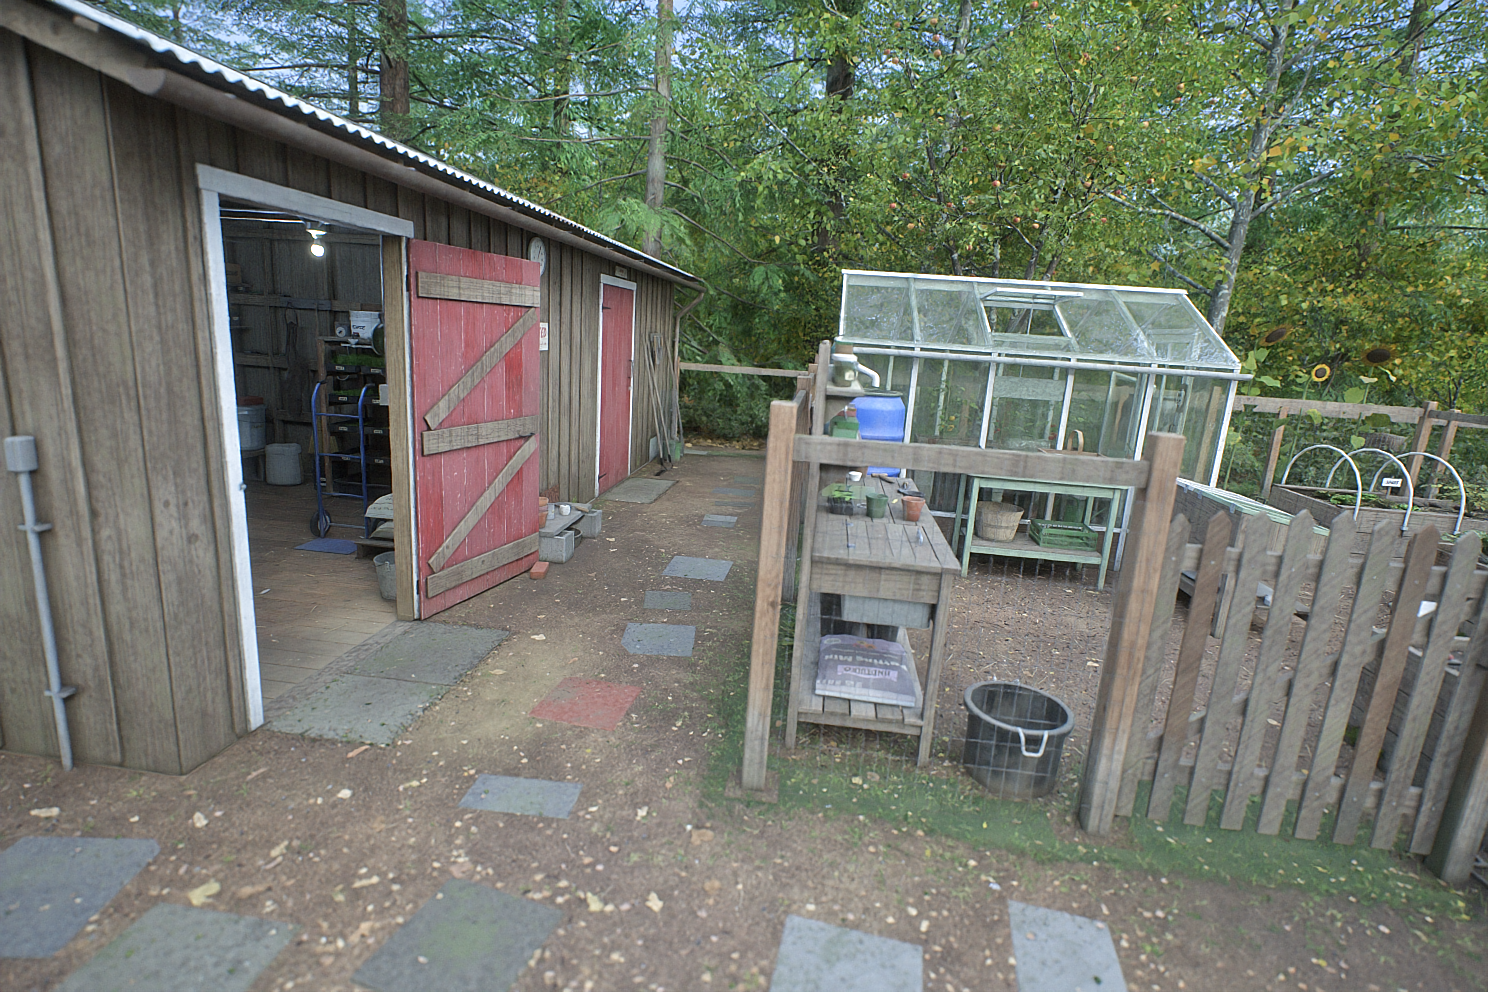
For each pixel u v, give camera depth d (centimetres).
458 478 409.0
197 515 252.0
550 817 249.6
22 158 215.2
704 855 236.6
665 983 189.6
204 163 242.3
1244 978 203.5
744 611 443.1
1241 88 743.7
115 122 211.8
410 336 366.3
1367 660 242.9
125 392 227.5
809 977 194.0
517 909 209.7
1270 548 438.3
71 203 216.4
